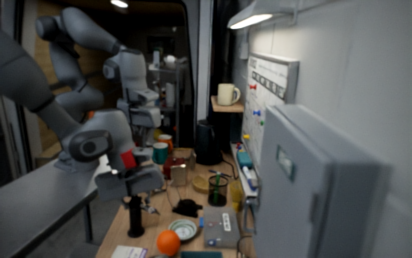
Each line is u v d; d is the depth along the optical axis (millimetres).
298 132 393
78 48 3826
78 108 1209
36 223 936
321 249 335
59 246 1985
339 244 332
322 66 480
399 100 294
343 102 405
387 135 310
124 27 5887
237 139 1462
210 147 1372
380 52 327
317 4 509
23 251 847
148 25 5901
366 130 348
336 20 436
